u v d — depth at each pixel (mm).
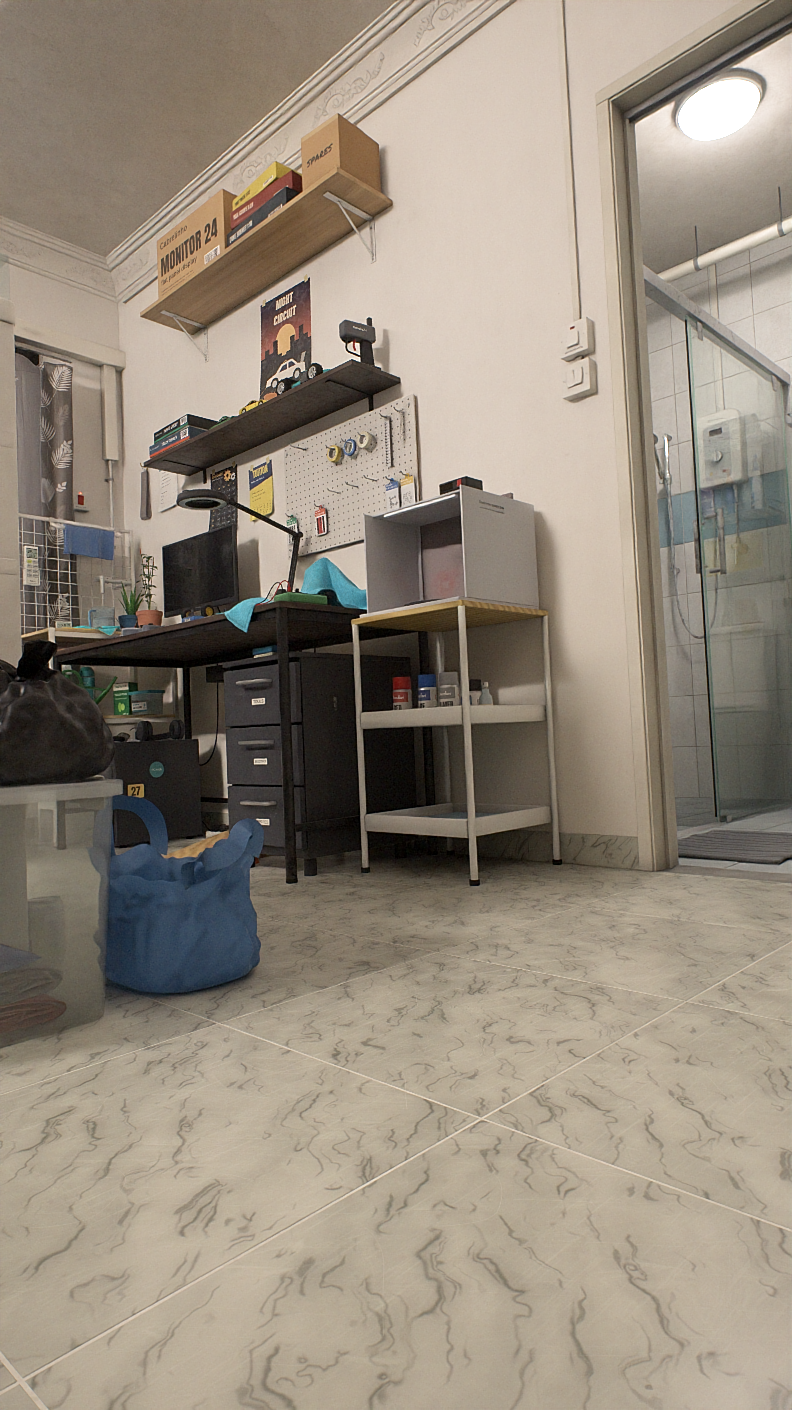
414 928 1639
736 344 3404
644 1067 931
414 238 2740
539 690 2398
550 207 2377
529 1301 559
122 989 1315
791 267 3836
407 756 2585
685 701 4179
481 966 1355
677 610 4209
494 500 2246
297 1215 672
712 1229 629
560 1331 530
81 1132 833
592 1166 727
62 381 3739
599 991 1202
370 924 1690
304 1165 750
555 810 2325
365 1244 630
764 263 3919
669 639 4238
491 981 1272
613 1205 667
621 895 1867
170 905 1258
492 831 2148
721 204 3737
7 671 1220
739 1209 654
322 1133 809
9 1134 835
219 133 3166
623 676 2215
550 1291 568
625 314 2221
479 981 1275
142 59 2808
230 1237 646
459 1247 621
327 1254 620
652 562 2219
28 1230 667
